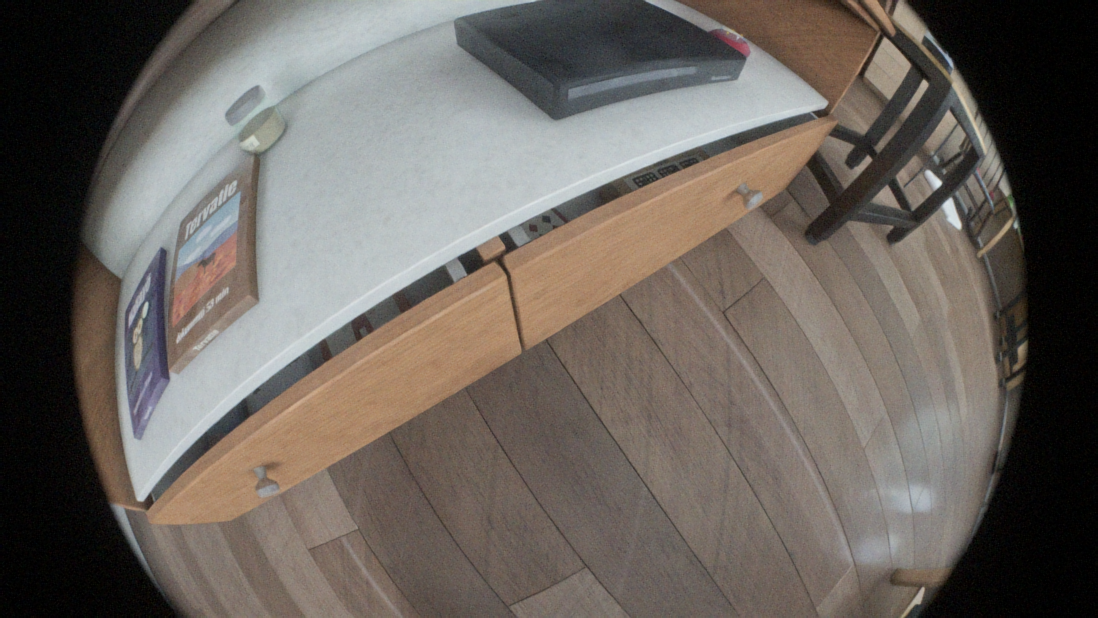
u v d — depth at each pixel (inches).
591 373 18.08
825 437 16.75
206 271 6.79
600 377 18.02
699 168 9.79
